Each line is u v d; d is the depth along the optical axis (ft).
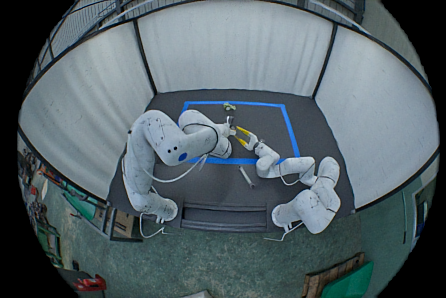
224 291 2.780
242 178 2.671
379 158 1.525
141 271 2.907
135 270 2.864
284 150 3.024
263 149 2.455
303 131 3.357
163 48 3.131
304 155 2.933
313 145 3.092
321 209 1.170
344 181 2.466
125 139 3.177
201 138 1.088
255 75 4.004
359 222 3.602
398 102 0.856
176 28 2.647
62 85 0.831
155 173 2.661
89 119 1.794
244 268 3.357
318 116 3.735
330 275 2.280
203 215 2.259
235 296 2.630
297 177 2.633
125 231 3.377
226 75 4.045
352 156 2.482
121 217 3.669
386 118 1.283
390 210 1.949
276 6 1.992
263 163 2.268
